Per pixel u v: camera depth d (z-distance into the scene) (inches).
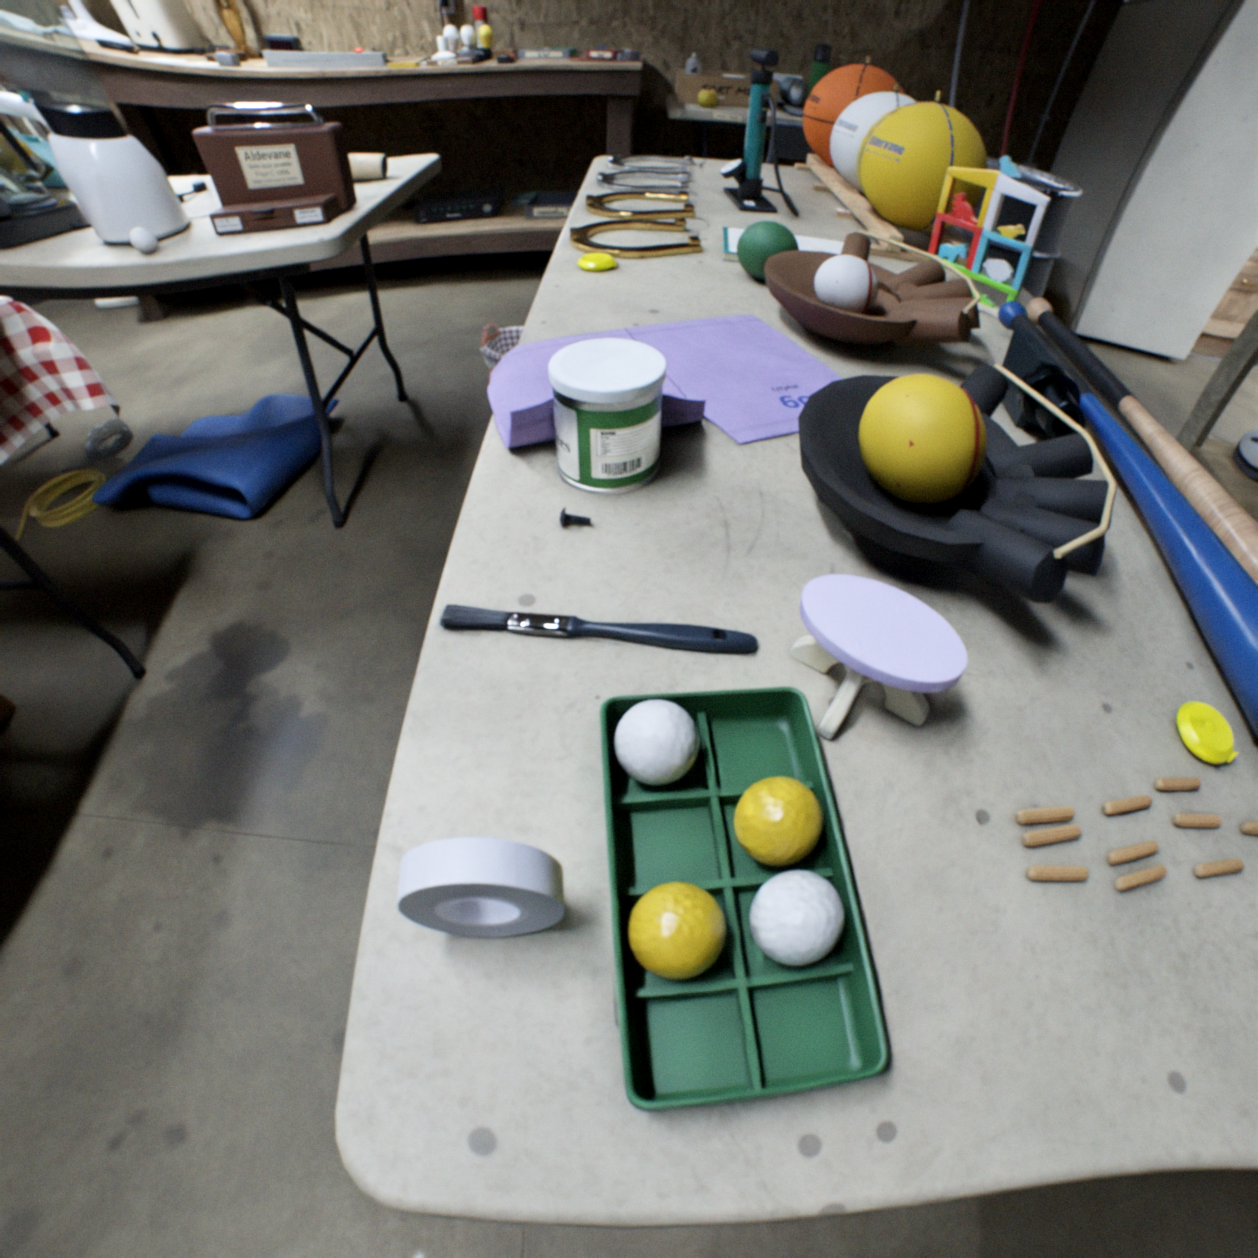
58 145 35.86
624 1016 10.33
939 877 13.19
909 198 34.46
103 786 43.47
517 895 10.50
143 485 62.58
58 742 45.48
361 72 72.70
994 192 27.90
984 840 13.71
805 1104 10.44
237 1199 28.83
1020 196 27.20
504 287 100.07
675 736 13.07
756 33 88.96
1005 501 17.43
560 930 12.31
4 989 34.15
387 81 74.08
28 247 39.03
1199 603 17.40
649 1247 29.14
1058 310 107.21
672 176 46.60
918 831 13.83
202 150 37.71
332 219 41.17
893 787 14.48
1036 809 13.87
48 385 34.78
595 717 15.30
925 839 13.72
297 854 42.02
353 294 100.62
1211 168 80.45
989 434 19.84
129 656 48.18
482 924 11.54
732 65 93.01
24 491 66.78
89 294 40.05
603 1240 29.27
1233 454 70.29
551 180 109.66
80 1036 32.87
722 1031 11.16
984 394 20.36
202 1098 31.61
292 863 41.58
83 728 46.51
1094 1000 11.43
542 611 17.17
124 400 80.65
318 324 93.10
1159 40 78.54
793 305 25.87
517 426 20.16
